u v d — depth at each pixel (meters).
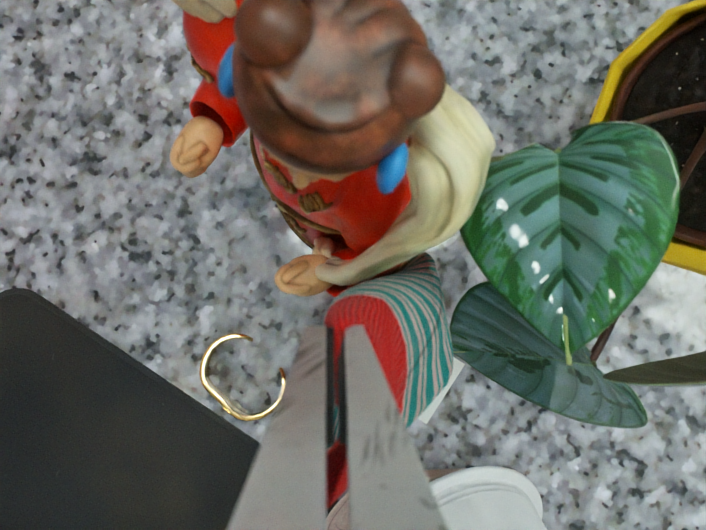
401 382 0.229
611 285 0.249
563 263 0.260
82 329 0.492
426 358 0.258
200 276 0.494
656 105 0.390
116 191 0.500
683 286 0.483
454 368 0.484
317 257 0.347
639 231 0.241
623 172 0.240
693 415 0.477
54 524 0.484
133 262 0.496
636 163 0.238
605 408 0.365
